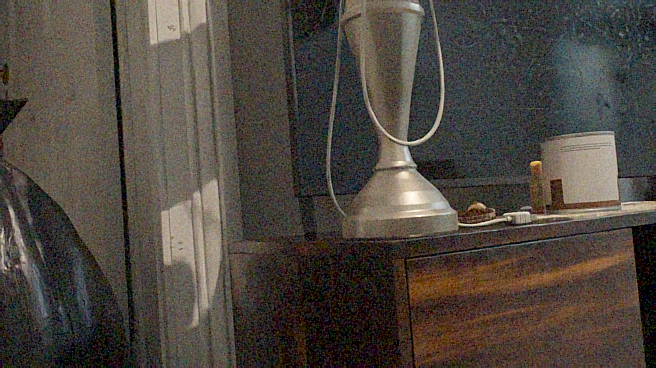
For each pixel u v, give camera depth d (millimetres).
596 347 750
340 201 1133
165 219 925
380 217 621
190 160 950
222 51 975
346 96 899
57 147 1257
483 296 648
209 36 974
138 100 983
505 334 661
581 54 1207
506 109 1079
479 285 646
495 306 656
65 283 765
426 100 981
